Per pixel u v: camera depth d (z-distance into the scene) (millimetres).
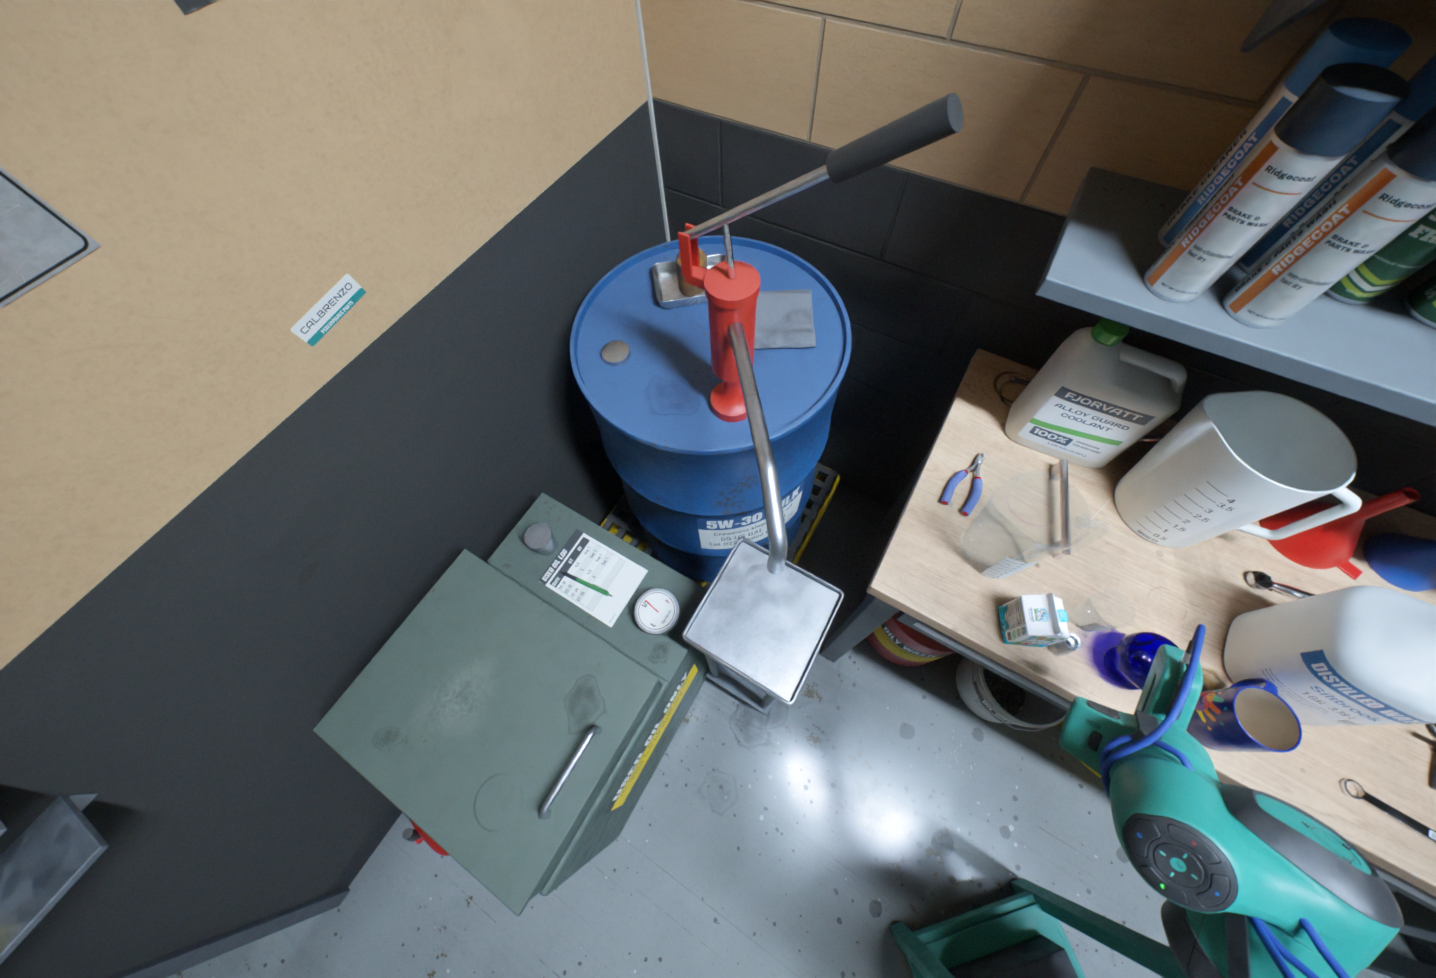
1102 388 841
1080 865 1413
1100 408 870
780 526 607
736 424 968
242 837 1033
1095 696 812
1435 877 690
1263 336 614
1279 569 892
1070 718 598
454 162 802
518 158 900
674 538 1405
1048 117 787
